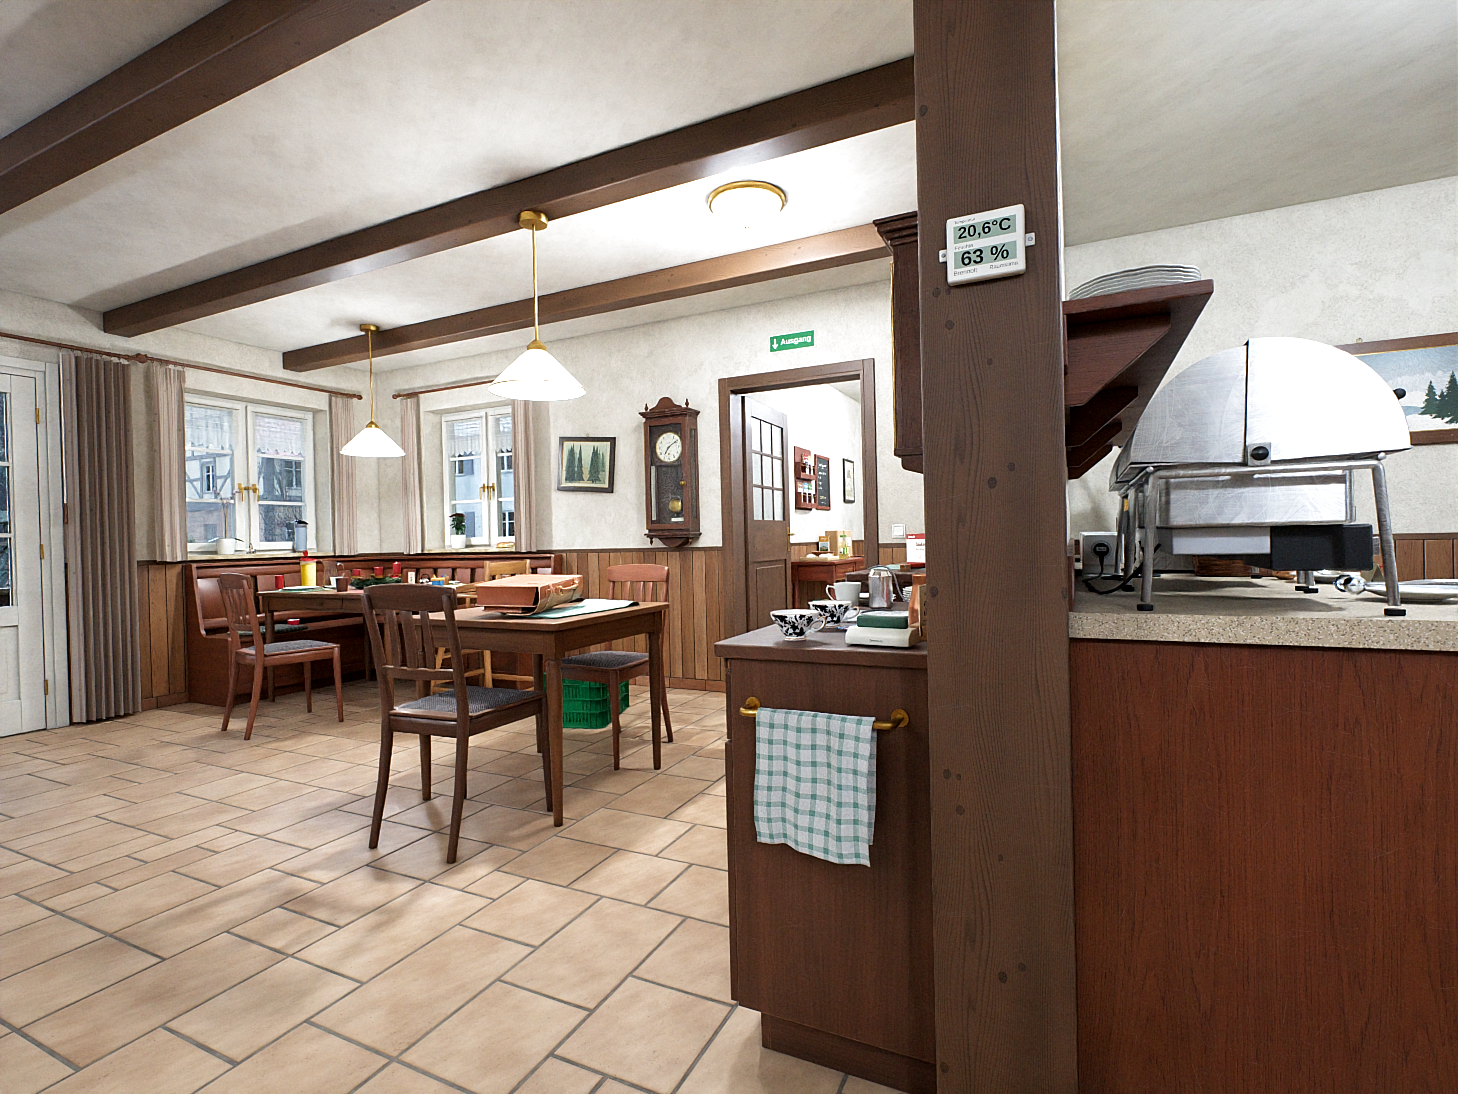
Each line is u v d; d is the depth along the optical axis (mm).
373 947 1814
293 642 4184
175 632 4752
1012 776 1061
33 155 2453
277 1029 1512
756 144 2487
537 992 1619
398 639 2391
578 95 2395
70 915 2011
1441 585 1144
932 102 1095
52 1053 1459
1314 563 1102
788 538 5574
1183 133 2715
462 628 2730
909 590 1988
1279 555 1121
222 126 2521
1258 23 2130
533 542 5282
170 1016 1563
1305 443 1037
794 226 3446
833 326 4346
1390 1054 975
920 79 1102
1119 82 2395
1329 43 2226
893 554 4204
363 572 5966
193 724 4194
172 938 1878
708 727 3850
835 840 1240
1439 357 3118
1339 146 2836
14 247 3470
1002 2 1048
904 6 2027
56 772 3334
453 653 2304
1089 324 1245
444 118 2506
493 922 1919
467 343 5315
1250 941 1043
